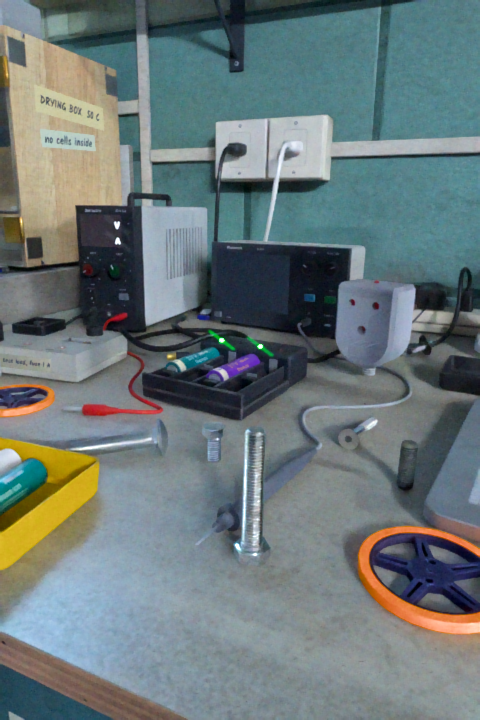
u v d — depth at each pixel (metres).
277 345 0.502
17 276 0.707
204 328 0.694
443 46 0.679
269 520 0.276
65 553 0.247
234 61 0.792
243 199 0.846
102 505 0.288
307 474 0.325
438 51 0.683
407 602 0.212
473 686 0.181
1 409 0.408
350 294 0.500
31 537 0.246
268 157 0.766
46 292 0.759
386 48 0.708
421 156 0.722
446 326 0.697
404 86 0.709
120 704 0.182
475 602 0.214
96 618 0.208
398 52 0.702
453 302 0.752
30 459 0.298
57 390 0.468
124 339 0.558
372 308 0.486
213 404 0.411
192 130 0.852
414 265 0.762
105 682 0.182
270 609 0.214
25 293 0.722
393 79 0.712
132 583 0.228
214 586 0.227
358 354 0.507
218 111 0.826
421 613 0.206
